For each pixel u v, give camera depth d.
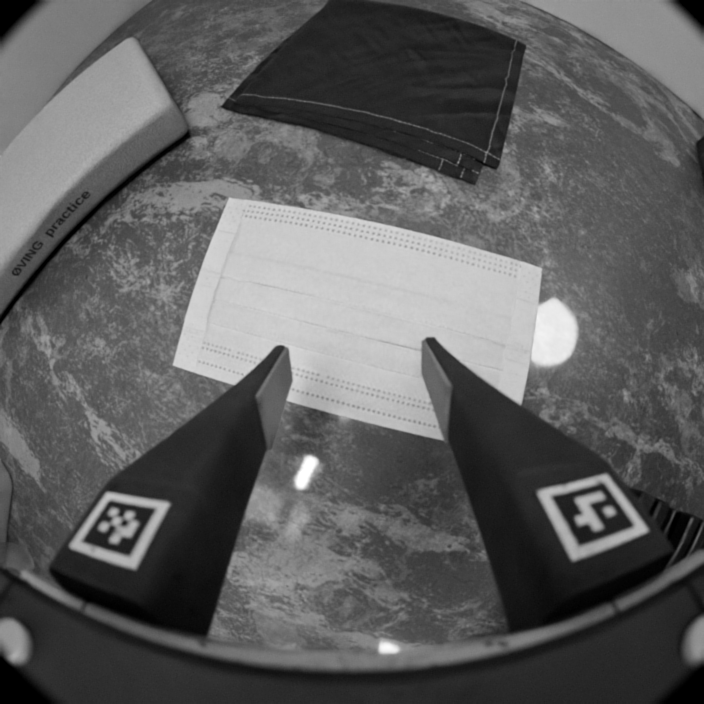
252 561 0.156
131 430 0.167
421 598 0.150
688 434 0.153
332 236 0.175
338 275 0.171
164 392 0.169
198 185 0.184
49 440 0.168
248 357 0.169
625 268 0.168
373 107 0.182
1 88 0.142
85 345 0.174
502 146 0.179
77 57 0.212
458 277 0.170
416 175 0.179
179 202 0.183
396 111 0.181
